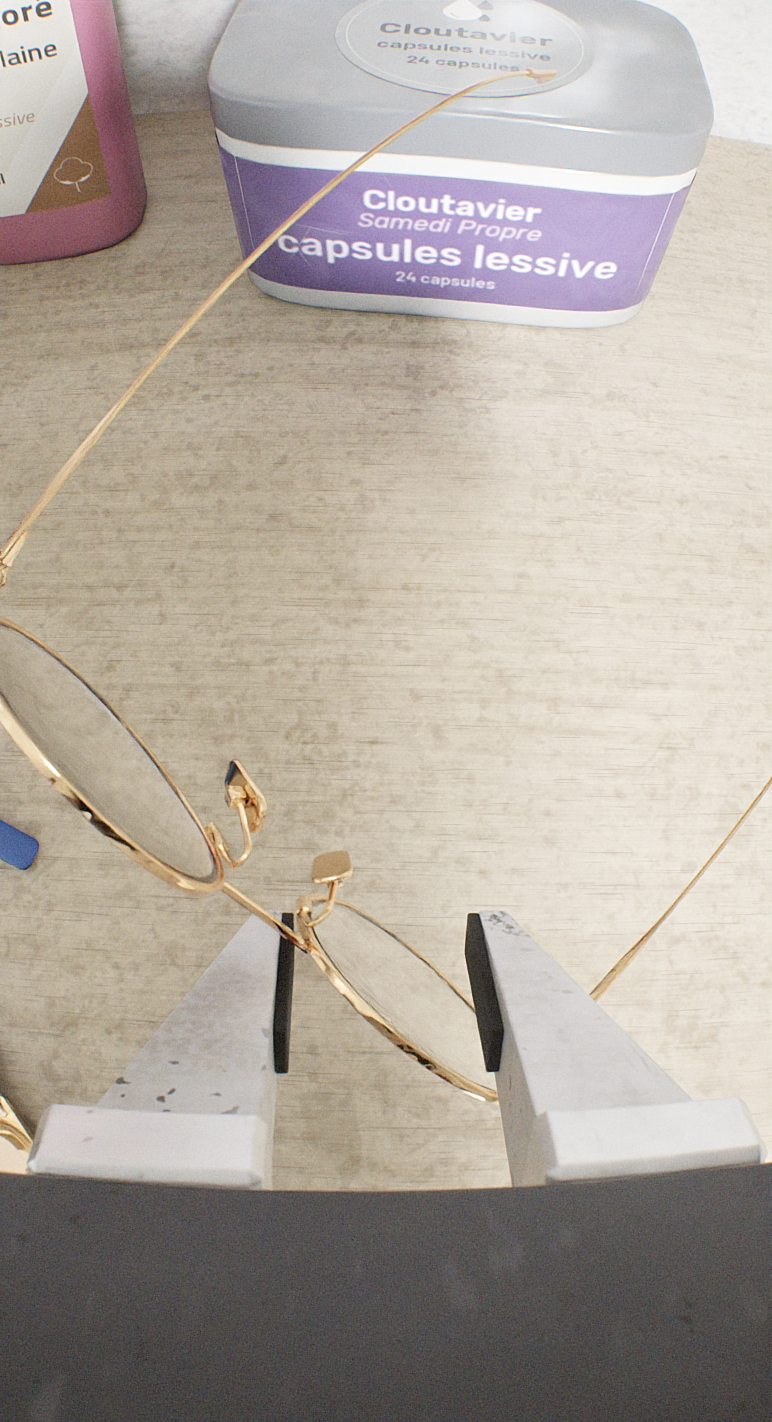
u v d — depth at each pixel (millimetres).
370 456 337
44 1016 265
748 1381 70
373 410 345
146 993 269
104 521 326
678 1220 90
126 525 326
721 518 332
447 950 275
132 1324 76
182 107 422
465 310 356
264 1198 92
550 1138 109
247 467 335
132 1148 104
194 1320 77
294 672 306
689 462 341
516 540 326
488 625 314
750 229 395
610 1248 87
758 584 322
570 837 288
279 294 360
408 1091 260
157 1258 84
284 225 129
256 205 317
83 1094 257
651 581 321
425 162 289
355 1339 77
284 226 129
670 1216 90
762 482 339
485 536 326
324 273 343
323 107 270
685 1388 71
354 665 307
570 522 329
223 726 299
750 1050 265
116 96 318
